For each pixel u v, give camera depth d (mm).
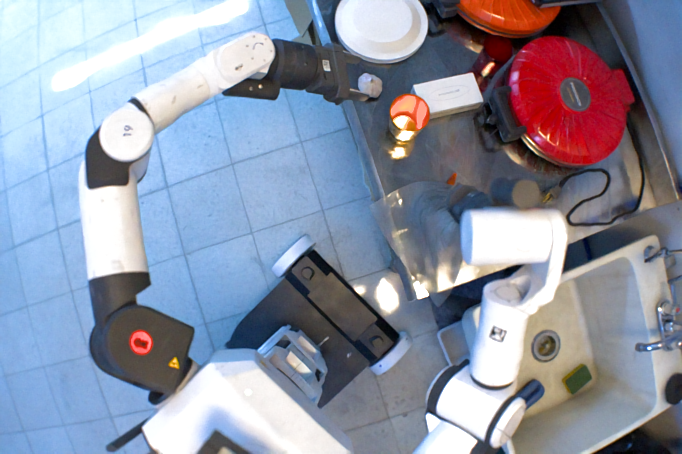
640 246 1122
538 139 1006
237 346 1764
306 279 1746
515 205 517
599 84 1007
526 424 1361
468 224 538
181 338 578
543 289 538
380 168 1089
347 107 1110
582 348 1436
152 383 537
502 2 1024
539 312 1451
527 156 1093
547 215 523
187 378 582
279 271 1793
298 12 1337
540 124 996
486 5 1027
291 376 1056
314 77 831
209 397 547
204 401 546
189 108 700
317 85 835
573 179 1088
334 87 852
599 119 998
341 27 1101
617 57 1047
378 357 1719
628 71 1024
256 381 580
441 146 1094
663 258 1047
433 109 1046
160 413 554
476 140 1096
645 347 972
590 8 1071
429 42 1120
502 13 1024
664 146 996
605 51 1090
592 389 1391
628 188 1086
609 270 1237
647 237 1125
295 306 1779
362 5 1089
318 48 838
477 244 516
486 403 589
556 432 1232
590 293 1370
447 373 647
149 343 549
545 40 1023
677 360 1089
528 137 1023
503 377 590
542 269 546
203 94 703
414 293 1064
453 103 1047
